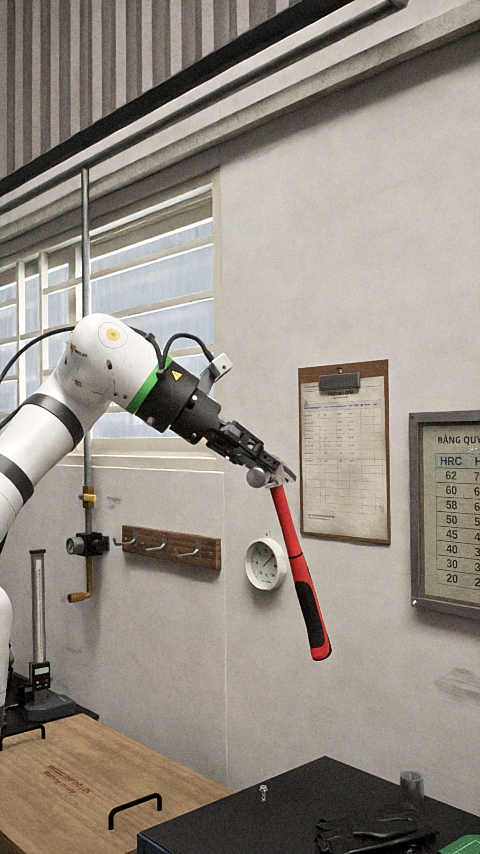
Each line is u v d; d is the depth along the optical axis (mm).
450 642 1301
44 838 1373
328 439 1502
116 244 2231
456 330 1290
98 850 1332
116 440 2236
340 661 1487
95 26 2442
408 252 1362
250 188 1673
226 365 1144
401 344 1375
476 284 1260
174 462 1903
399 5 1302
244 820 1255
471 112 1263
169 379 1114
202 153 1798
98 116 2440
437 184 1315
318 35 1444
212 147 1770
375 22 1362
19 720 2118
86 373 1111
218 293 1769
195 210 1952
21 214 2511
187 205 1966
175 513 1885
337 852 1122
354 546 1460
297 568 1196
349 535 1464
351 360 1463
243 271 1692
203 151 1795
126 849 1335
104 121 2170
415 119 1347
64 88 2581
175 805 1497
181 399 1114
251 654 1680
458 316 1287
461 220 1280
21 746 1792
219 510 1759
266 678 1645
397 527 1384
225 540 1744
